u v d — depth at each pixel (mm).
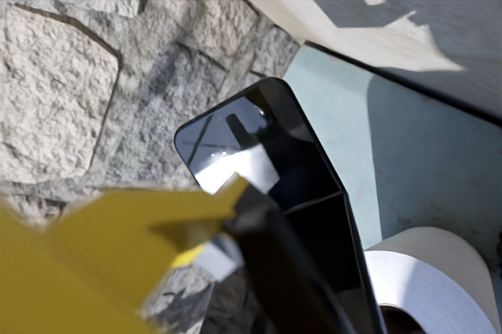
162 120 544
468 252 291
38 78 384
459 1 181
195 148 140
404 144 409
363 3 262
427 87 410
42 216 509
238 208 54
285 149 132
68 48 383
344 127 474
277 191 142
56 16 360
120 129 510
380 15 267
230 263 57
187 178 699
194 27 475
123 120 504
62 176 490
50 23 358
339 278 91
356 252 97
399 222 403
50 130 431
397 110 420
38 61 373
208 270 60
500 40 196
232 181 59
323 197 139
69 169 488
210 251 57
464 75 291
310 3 346
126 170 564
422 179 389
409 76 408
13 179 444
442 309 179
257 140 133
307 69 536
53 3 353
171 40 473
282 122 127
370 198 433
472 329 168
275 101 124
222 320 102
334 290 88
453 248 268
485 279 250
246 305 102
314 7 352
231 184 58
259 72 640
